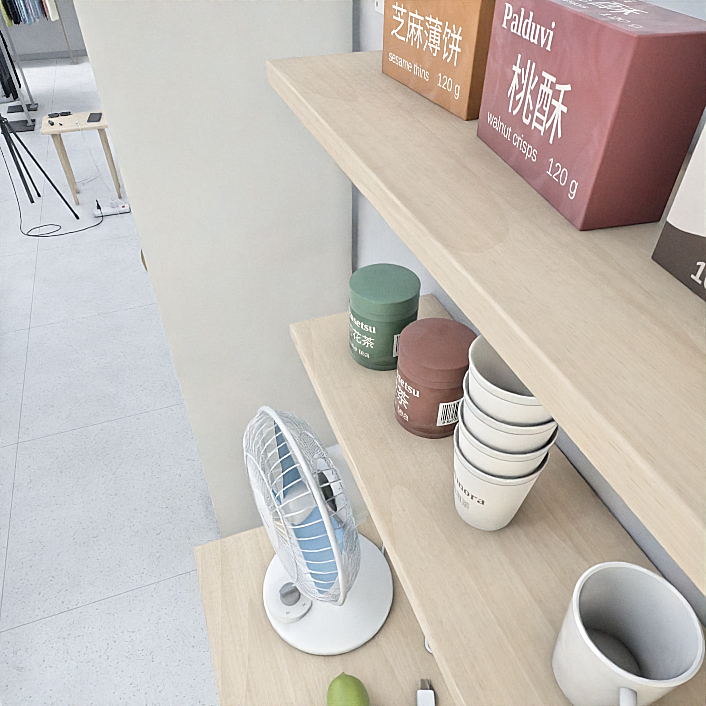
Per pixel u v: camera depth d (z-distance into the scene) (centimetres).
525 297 23.2
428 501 51.0
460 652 41.2
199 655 169.1
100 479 216.9
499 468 41.9
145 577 187.4
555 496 51.4
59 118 367.4
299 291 103.2
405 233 29.7
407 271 61.9
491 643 41.7
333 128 37.8
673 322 22.0
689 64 23.1
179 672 165.6
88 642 171.8
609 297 23.3
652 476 16.6
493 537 48.3
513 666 40.6
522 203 29.6
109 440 231.4
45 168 434.0
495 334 23.3
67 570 189.1
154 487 214.2
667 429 17.9
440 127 38.0
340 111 40.3
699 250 22.9
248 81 77.9
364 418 58.5
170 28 70.9
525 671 40.3
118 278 320.7
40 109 535.5
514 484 42.8
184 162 81.7
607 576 38.0
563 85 26.9
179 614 178.3
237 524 141.2
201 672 165.6
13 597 182.1
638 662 40.1
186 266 92.2
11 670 165.7
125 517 204.4
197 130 79.6
